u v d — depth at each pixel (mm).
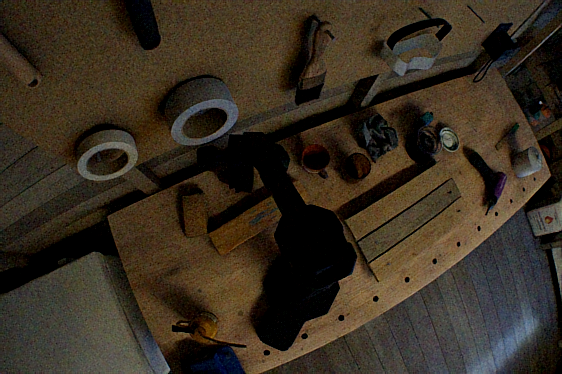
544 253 1889
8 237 669
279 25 408
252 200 889
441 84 1060
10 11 152
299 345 799
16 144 396
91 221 951
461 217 892
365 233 854
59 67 267
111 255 984
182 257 833
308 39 472
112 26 265
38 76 236
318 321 820
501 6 537
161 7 279
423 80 1116
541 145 1913
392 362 1622
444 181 916
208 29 354
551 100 984
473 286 1778
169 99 439
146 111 460
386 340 1658
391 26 517
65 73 282
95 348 772
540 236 1922
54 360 730
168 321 783
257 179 905
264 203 857
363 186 927
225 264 839
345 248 437
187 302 803
